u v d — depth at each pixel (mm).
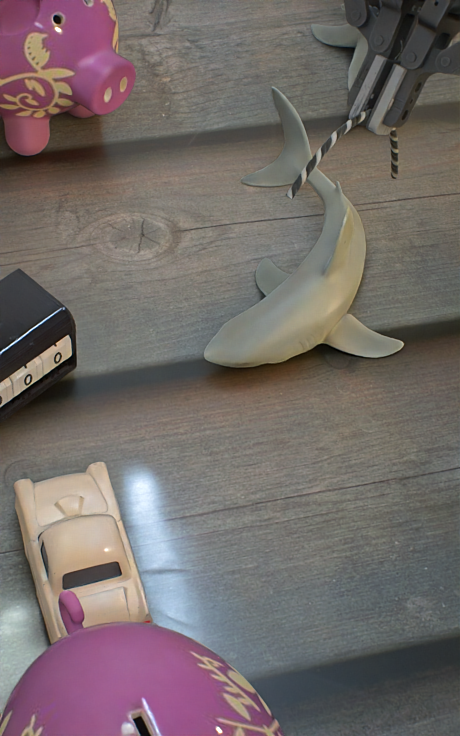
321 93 859
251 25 898
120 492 661
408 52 677
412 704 602
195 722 463
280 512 660
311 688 603
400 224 790
